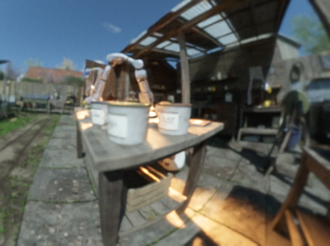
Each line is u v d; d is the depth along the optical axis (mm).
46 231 262
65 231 324
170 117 401
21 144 1515
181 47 1596
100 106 480
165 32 2094
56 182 875
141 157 255
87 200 715
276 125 722
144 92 795
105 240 251
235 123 1751
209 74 3018
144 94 806
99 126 478
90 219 499
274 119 812
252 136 1298
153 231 373
